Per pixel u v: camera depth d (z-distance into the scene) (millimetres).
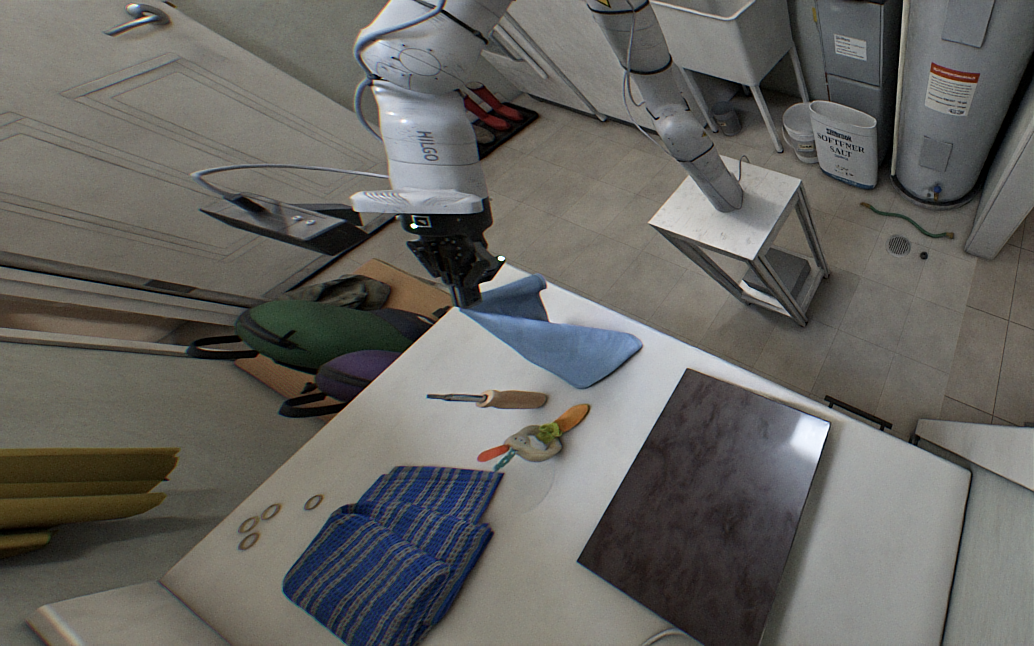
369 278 1128
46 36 1047
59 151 1109
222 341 747
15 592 433
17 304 1238
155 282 1341
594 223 1855
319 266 1659
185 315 1418
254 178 1432
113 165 1186
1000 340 1564
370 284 1120
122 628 429
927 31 1167
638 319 1582
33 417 646
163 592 476
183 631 449
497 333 508
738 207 977
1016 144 1303
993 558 410
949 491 560
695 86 1938
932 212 1939
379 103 372
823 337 1555
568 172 2042
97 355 852
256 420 868
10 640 397
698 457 556
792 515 497
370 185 1721
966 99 1305
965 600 448
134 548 524
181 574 491
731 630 439
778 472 530
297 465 561
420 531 502
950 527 536
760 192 1007
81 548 499
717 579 468
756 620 441
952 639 448
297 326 772
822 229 1864
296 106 1464
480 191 433
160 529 561
